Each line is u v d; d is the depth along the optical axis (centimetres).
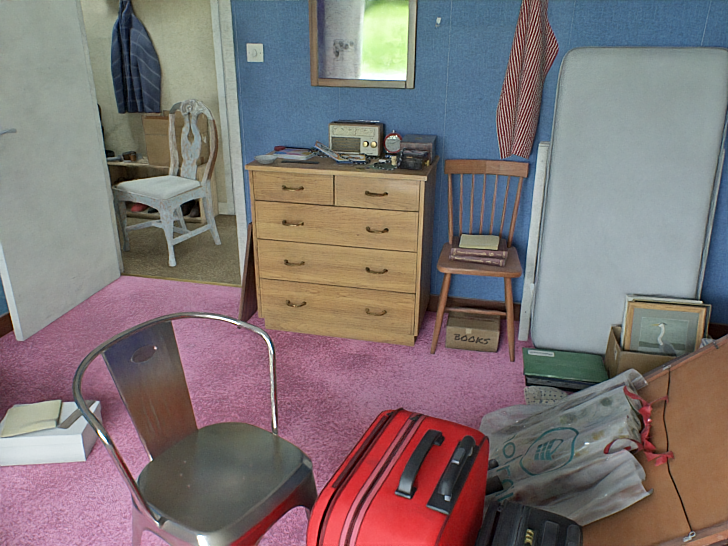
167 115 478.8
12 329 310.8
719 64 252.8
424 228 277.7
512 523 128.6
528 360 274.3
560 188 274.4
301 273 293.2
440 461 123.1
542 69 274.7
